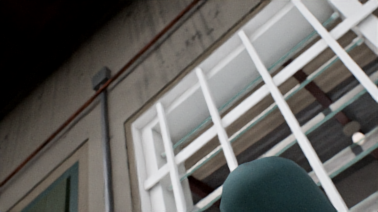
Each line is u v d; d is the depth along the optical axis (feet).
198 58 3.456
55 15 5.450
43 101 5.399
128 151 3.458
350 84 8.711
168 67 3.679
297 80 8.011
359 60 8.410
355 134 8.753
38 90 5.759
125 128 3.680
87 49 5.277
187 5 4.035
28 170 4.602
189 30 3.760
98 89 4.375
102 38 5.118
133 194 3.111
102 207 3.268
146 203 3.063
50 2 5.376
